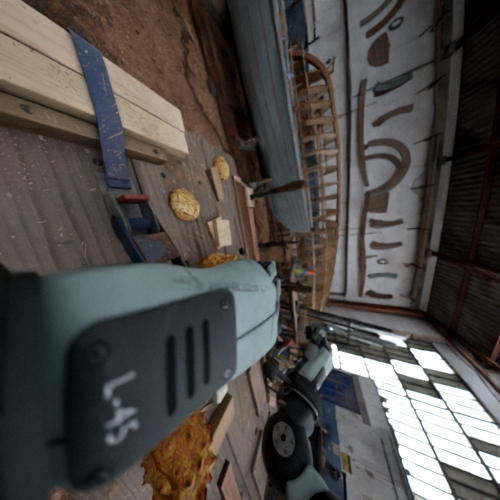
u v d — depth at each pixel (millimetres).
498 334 3308
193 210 282
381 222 5295
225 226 371
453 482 2240
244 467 441
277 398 3404
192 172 311
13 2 95
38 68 107
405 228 5053
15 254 115
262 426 603
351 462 2615
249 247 525
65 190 143
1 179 110
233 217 468
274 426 173
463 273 4091
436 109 3901
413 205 4777
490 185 3298
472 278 3905
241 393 451
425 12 3484
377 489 2266
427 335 4673
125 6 831
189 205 270
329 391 3827
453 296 4421
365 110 4680
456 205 4125
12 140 115
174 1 1186
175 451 150
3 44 92
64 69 121
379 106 4490
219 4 1337
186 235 286
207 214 349
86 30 667
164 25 1089
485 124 3260
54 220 135
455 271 4322
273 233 4028
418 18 3574
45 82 111
